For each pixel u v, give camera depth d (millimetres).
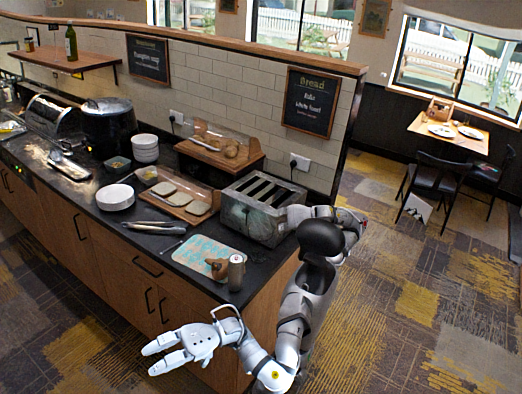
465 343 2074
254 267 1329
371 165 4197
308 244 900
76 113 2137
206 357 819
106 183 1761
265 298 1407
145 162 1938
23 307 2043
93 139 1899
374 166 4179
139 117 2325
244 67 1658
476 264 2760
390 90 3996
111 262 1703
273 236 1364
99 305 2159
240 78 1700
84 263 1972
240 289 1221
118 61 2150
